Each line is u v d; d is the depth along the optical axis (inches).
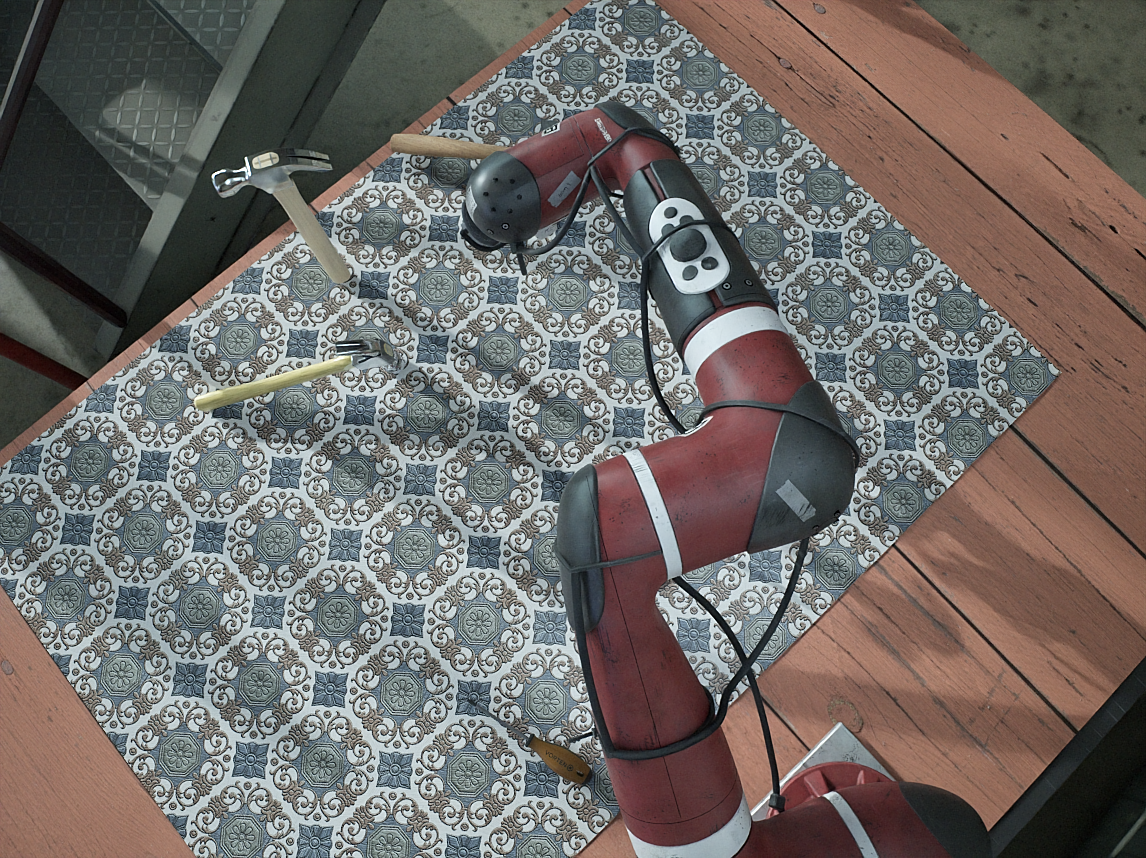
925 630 44.66
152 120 71.40
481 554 45.90
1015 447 46.96
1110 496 46.22
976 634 44.57
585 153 32.68
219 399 46.79
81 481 47.17
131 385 48.49
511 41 91.00
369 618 45.16
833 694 43.95
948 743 43.27
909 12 53.92
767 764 43.17
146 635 45.09
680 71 52.96
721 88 52.63
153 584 45.74
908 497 46.32
